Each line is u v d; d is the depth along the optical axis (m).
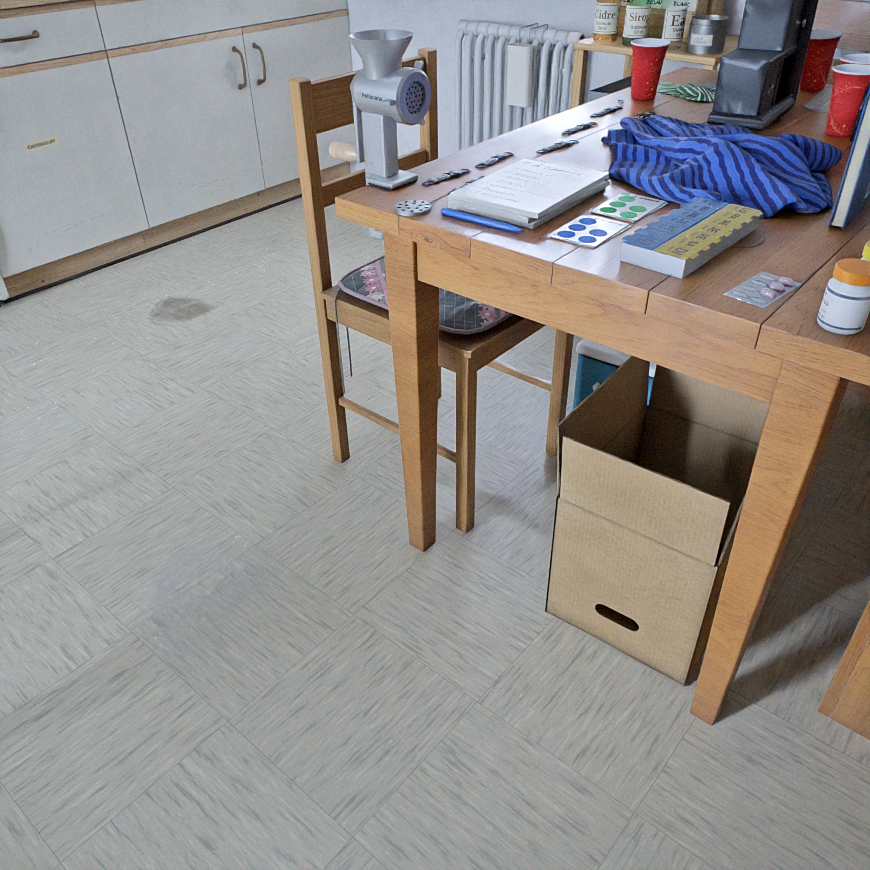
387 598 1.507
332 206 3.305
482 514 1.699
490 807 1.166
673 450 1.527
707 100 1.612
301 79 1.358
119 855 1.120
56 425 2.011
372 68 1.115
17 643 1.436
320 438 1.941
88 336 2.403
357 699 1.324
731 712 1.289
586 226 1.056
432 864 1.101
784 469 0.947
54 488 1.802
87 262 2.770
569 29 2.575
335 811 1.166
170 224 2.968
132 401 2.097
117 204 2.707
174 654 1.408
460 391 1.444
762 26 1.441
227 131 2.933
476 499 1.740
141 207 2.780
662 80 1.787
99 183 2.630
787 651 1.386
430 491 1.530
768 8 1.421
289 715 1.301
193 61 2.724
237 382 2.165
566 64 2.492
